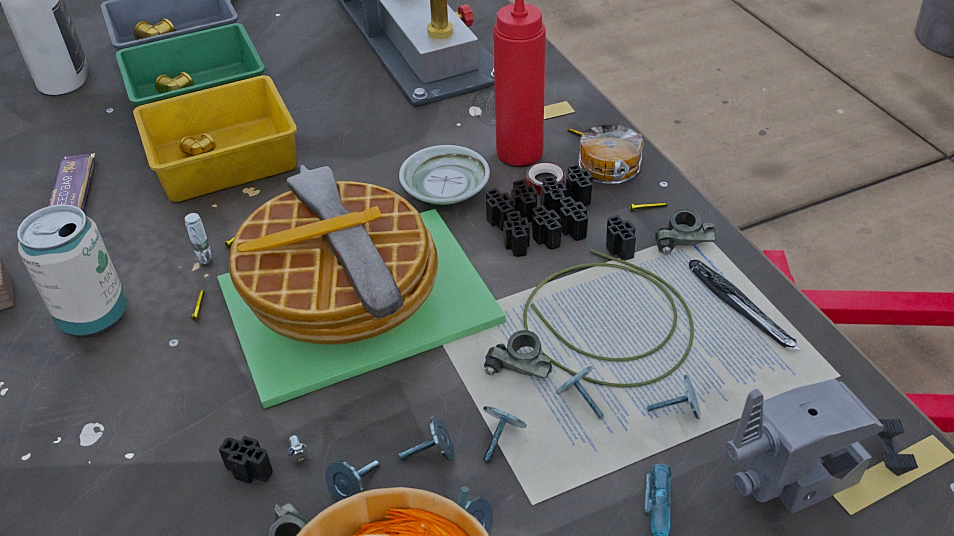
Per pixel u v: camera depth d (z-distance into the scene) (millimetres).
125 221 956
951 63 2812
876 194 2372
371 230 814
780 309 842
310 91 1125
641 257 895
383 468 728
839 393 661
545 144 1034
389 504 636
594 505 699
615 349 810
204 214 961
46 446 752
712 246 903
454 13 1151
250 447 713
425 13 1153
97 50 1209
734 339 815
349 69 1159
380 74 1149
